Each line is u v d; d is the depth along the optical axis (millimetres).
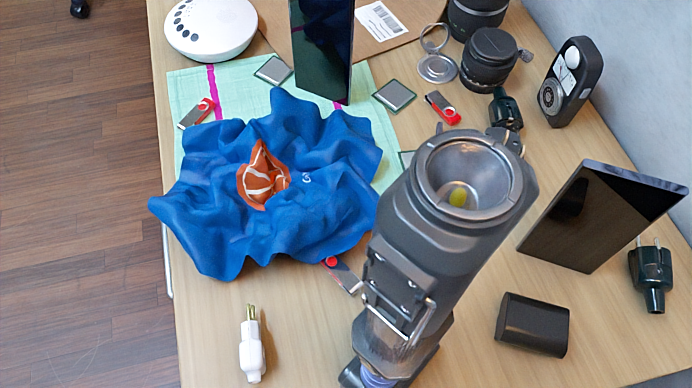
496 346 470
